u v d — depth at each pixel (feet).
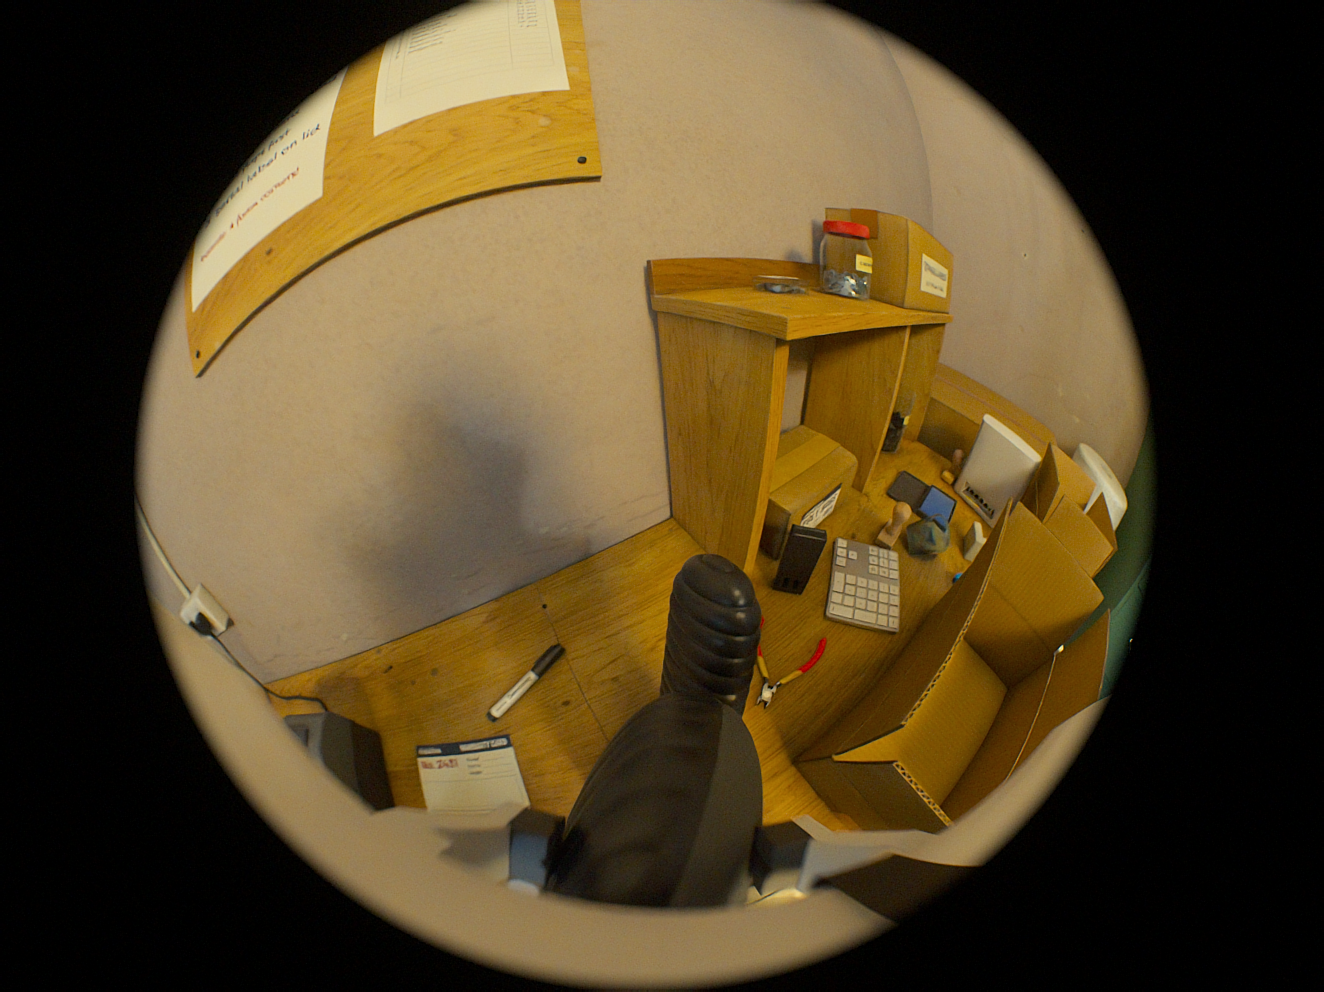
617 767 0.194
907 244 0.797
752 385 0.843
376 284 0.597
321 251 0.393
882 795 0.297
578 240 0.857
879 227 0.864
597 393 1.221
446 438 0.994
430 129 0.343
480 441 1.072
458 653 1.200
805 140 0.858
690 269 1.032
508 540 1.360
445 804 0.601
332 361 0.624
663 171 0.807
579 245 0.870
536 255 0.825
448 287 0.740
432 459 1.000
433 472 1.025
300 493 0.713
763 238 1.156
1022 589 0.560
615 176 0.760
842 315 0.701
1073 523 0.479
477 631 1.300
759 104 0.666
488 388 0.991
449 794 0.645
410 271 0.642
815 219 1.202
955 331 2.326
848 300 0.970
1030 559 0.534
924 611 1.060
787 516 1.282
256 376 0.428
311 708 0.736
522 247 0.787
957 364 2.495
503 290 0.840
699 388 1.079
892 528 1.372
